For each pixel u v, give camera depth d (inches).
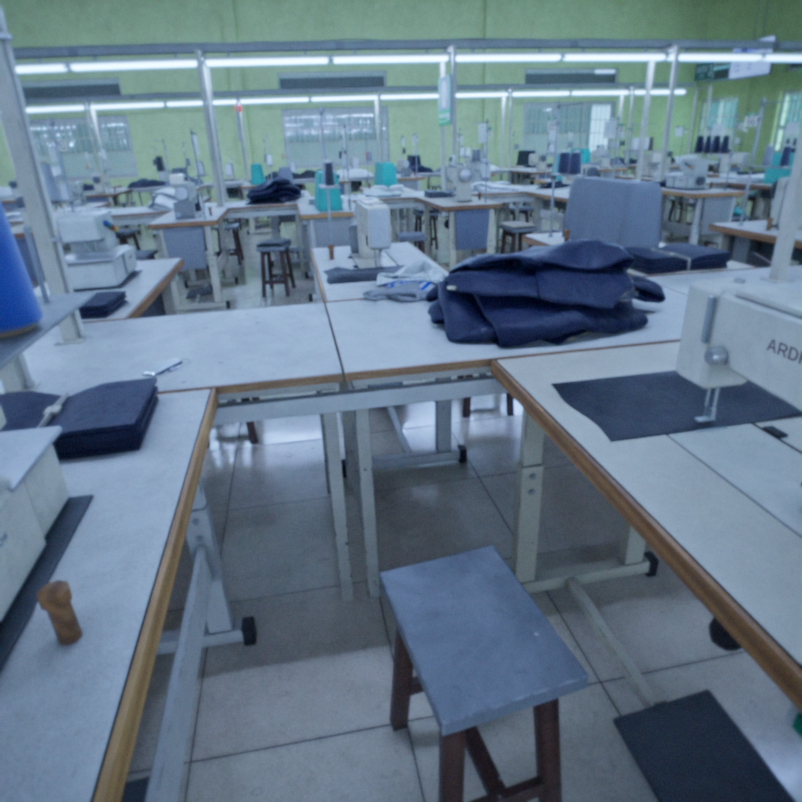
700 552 29.29
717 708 48.83
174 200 224.21
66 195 246.21
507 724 52.35
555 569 67.66
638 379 49.48
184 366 57.75
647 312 68.05
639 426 42.12
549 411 45.19
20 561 27.92
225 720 53.71
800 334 30.83
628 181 105.31
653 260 87.27
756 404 44.46
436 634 40.02
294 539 78.59
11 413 43.55
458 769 38.14
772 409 43.49
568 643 60.61
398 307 75.52
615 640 58.02
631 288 64.03
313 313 74.34
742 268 93.46
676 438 40.42
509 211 294.34
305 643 61.93
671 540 30.27
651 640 60.48
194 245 182.73
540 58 231.68
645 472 36.50
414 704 54.63
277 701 55.44
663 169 251.29
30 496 30.43
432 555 74.52
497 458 96.66
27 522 29.04
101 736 21.07
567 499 84.92
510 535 77.69
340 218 188.86
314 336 65.29
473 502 85.14
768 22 460.14
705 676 56.07
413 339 62.98
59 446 40.67
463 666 37.46
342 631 63.31
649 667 57.38
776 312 32.57
